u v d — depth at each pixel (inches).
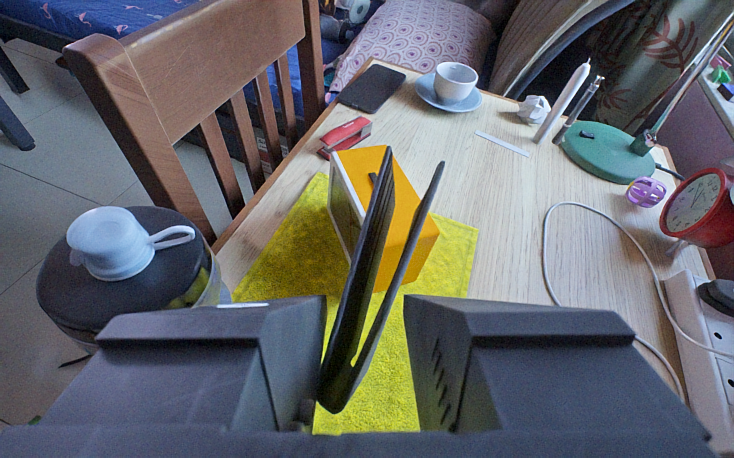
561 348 2.05
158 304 5.78
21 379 33.84
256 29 16.99
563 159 23.13
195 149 57.10
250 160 20.00
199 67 14.22
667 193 22.29
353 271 5.07
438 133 23.11
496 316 2.18
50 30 47.44
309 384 3.90
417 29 38.09
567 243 18.37
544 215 19.48
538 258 17.45
